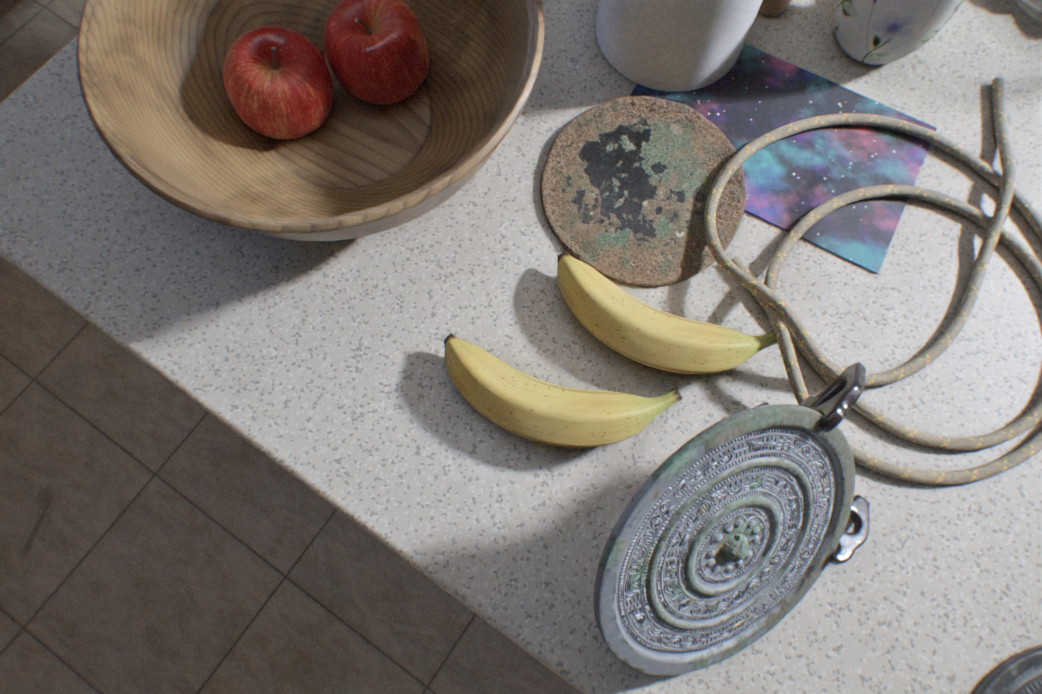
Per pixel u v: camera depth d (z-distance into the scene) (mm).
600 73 581
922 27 525
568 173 545
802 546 431
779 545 421
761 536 410
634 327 475
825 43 594
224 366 499
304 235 438
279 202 505
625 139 554
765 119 567
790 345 472
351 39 503
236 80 491
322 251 527
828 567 463
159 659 1268
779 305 476
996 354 511
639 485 478
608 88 576
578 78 579
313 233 431
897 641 450
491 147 431
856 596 458
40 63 1655
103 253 524
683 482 361
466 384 470
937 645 450
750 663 445
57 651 1270
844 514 433
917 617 455
